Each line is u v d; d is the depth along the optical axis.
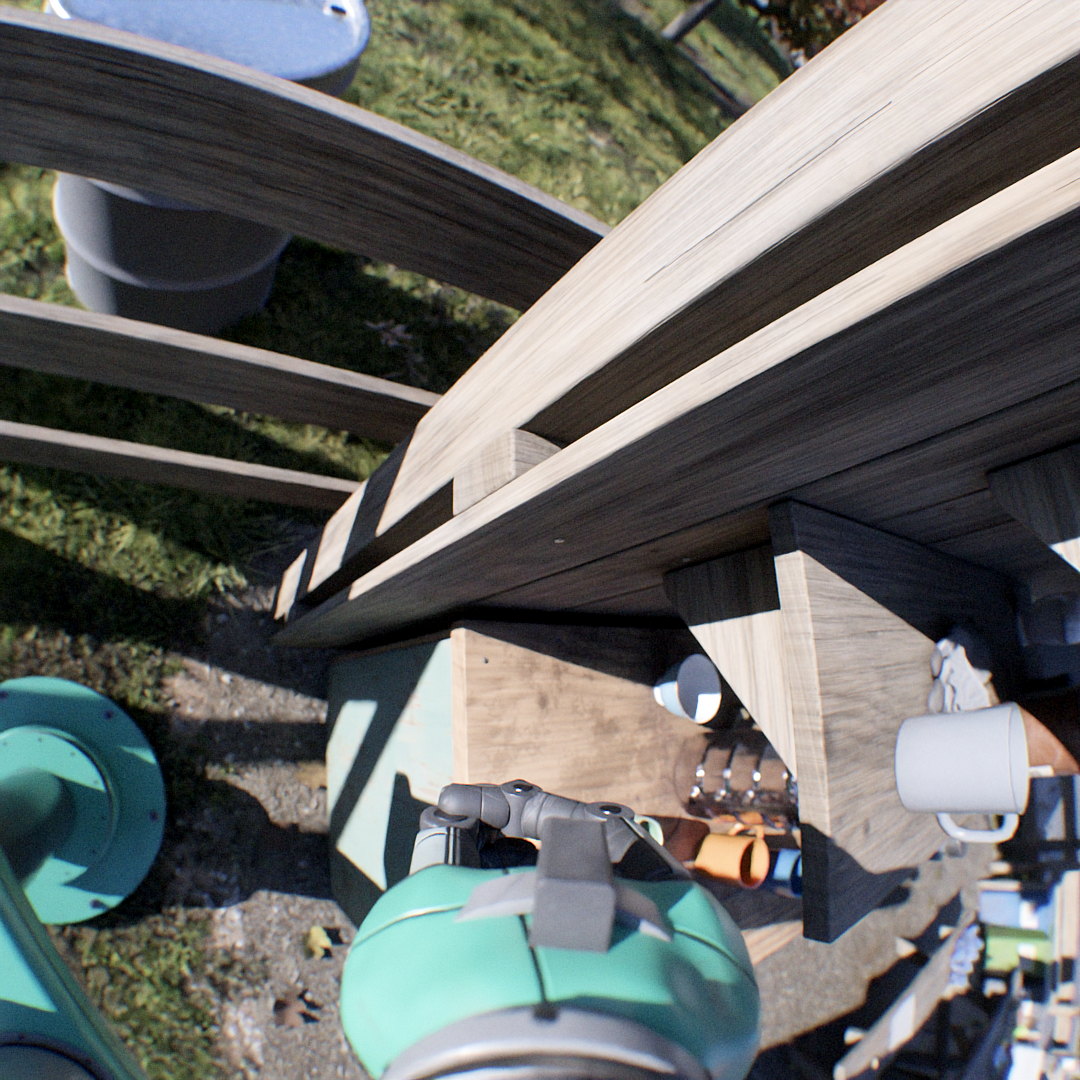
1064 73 0.115
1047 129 0.138
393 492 0.579
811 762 0.310
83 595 1.048
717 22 6.143
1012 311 0.163
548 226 0.471
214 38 0.687
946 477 0.330
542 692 0.715
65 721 0.931
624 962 0.083
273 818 1.170
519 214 0.456
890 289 0.165
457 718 0.658
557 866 0.093
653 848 0.146
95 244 0.944
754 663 0.457
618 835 0.156
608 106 3.146
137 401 1.225
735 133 0.238
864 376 0.212
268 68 0.738
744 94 5.385
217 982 0.956
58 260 1.149
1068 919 3.262
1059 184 0.115
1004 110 0.136
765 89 6.072
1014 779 0.327
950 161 0.163
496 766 0.648
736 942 0.104
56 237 1.140
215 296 1.209
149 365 0.612
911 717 0.383
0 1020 0.267
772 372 0.211
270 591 1.326
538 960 0.082
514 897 0.097
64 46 0.234
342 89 0.886
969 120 0.144
